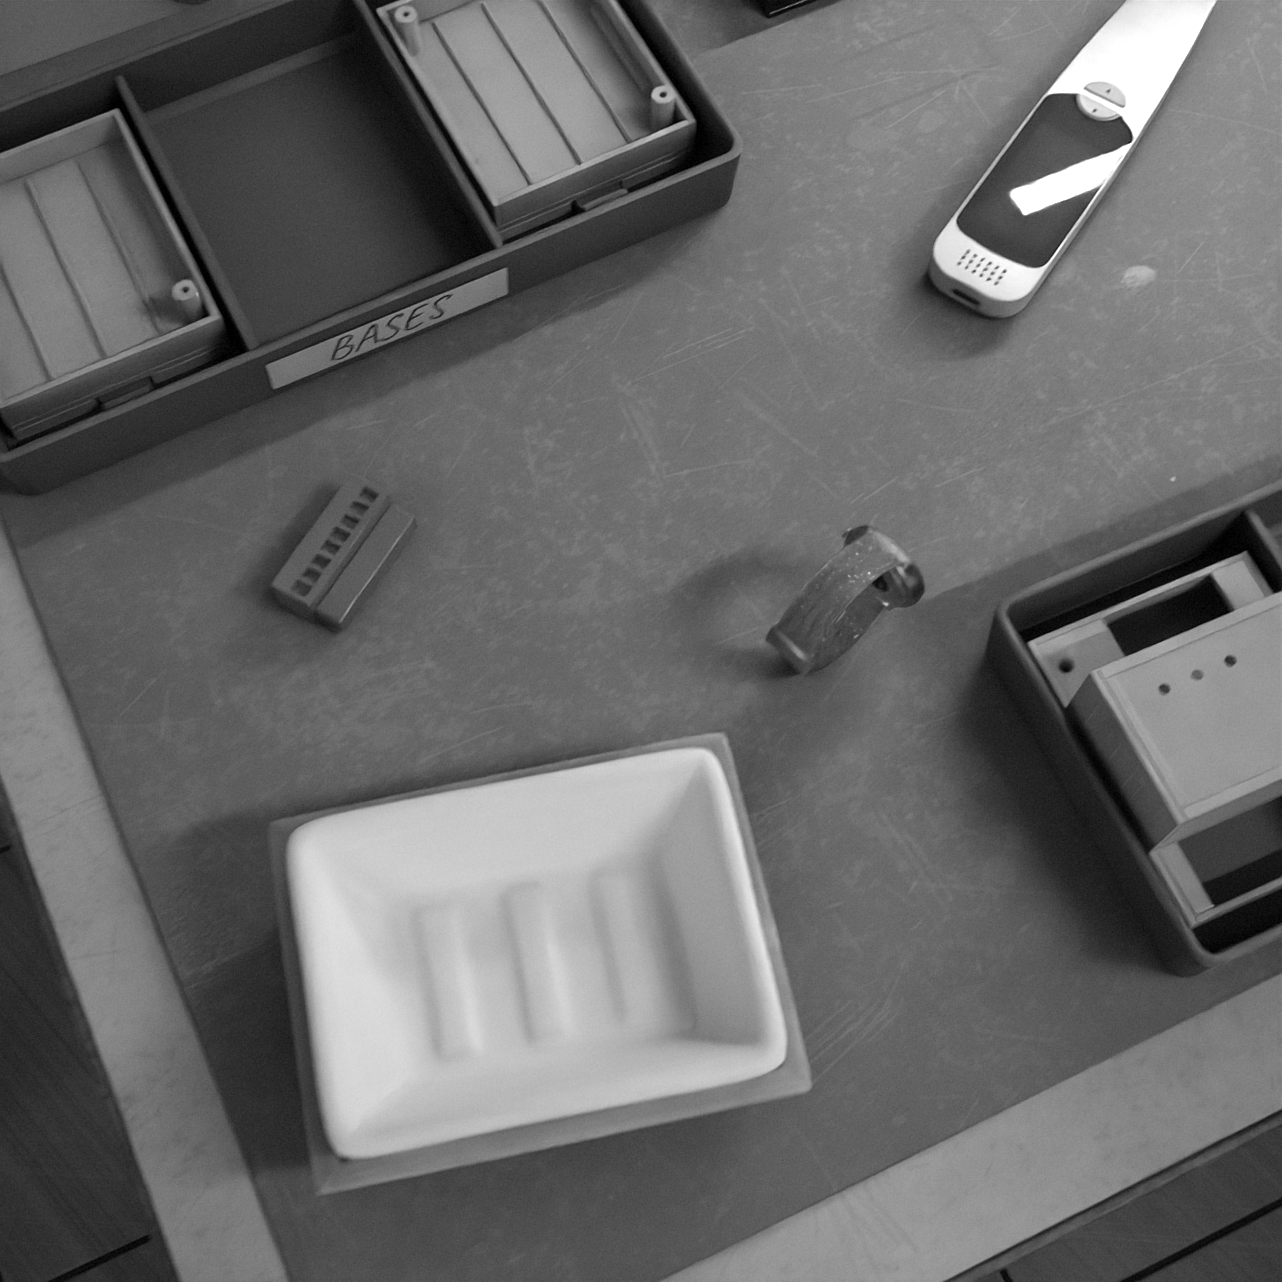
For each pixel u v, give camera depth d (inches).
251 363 20.65
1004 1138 18.32
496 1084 17.10
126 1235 51.69
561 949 18.14
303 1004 17.39
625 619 20.52
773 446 21.38
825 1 24.01
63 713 20.21
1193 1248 51.41
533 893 18.27
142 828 19.59
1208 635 18.38
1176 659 18.28
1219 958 17.76
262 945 19.08
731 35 23.79
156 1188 18.19
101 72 22.19
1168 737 17.96
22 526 21.04
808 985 18.87
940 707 20.07
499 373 21.80
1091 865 19.35
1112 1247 51.36
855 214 22.67
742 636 20.43
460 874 18.30
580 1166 18.17
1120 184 22.82
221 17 23.98
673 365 21.83
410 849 17.89
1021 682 19.35
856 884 19.29
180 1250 17.96
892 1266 17.85
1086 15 23.88
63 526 21.03
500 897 18.34
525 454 21.36
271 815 19.64
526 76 22.94
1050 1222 18.00
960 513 21.01
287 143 22.97
